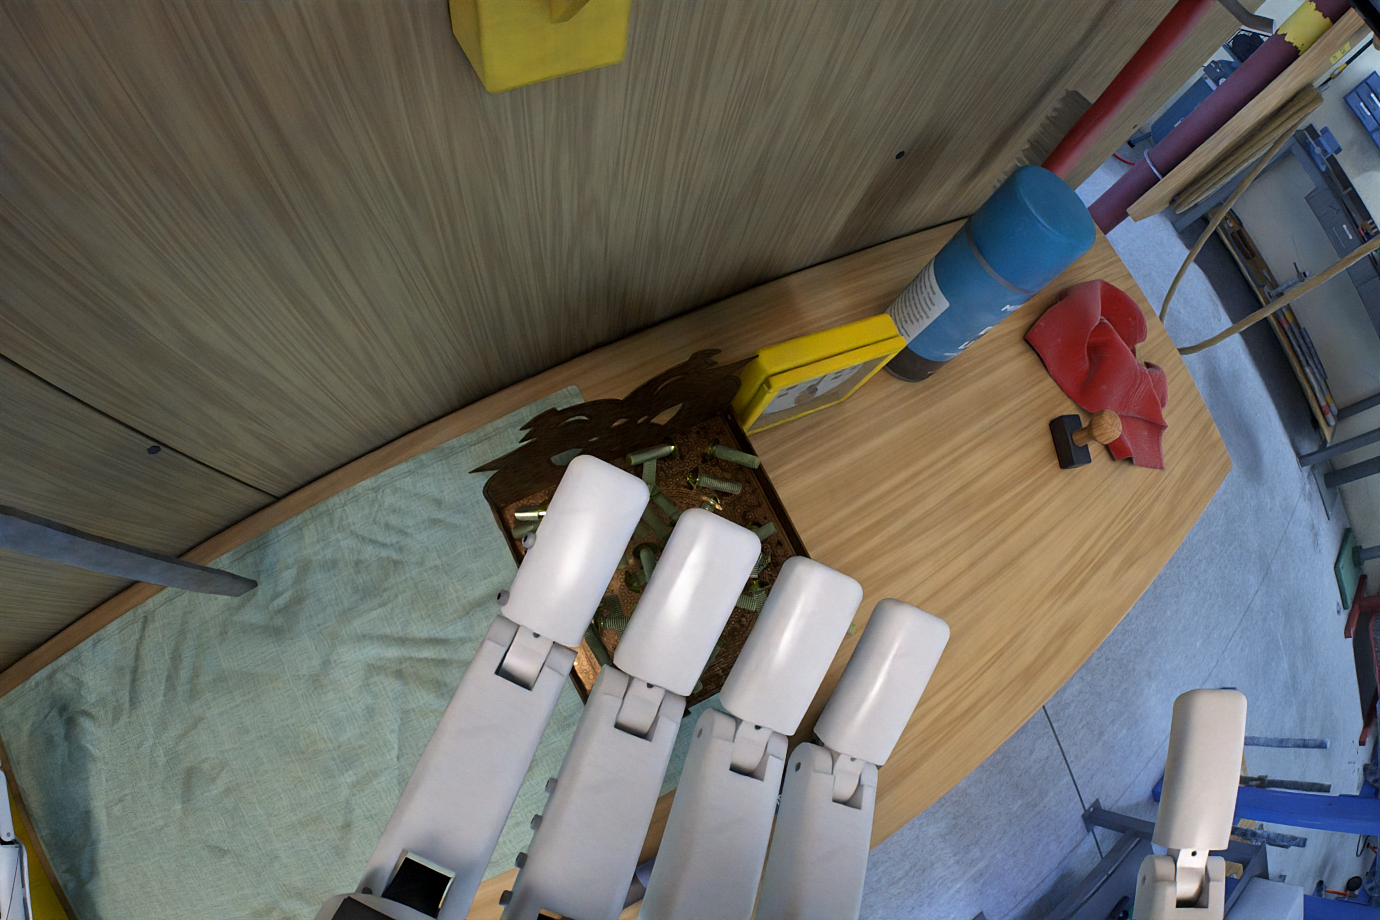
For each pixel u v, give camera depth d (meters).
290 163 0.140
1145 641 1.376
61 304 0.112
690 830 0.074
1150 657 1.365
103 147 0.086
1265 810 0.814
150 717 0.270
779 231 0.375
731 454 0.346
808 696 0.088
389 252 0.209
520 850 0.302
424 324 0.271
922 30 0.218
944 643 0.091
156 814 0.248
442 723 0.071
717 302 0.431
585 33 0.119
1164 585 1.444
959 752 0.365
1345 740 1.485
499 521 0.310
